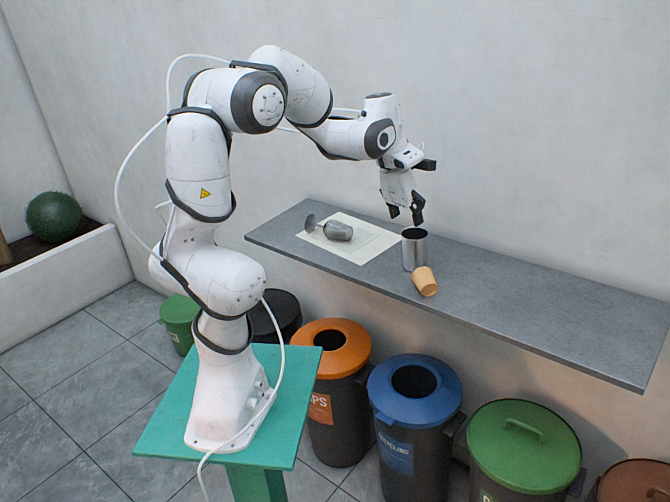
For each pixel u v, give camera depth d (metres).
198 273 0.919
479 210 1.476
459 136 1.410
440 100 1.398
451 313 1.285
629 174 1.179
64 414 2.469
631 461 1.397
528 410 1.561
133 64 2.286
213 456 1.018
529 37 1.183
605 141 1.180
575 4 1.097
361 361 1.803
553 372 1.568
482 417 1.555
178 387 1.187
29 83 3.092
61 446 2.308
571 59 1.149
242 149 2.059
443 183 1.513
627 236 1.244
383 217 1.730
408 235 1.462
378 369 1.753
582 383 1.519
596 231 1.287
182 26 1.954
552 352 1.141
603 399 1.498
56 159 3.330
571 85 1.172
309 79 0.968
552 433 1.482
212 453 1.024
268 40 1.704
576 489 1.408
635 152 1.151
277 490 1.317
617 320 1.212
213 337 0.993
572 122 1.207
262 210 2.159
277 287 2.356
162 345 2.837
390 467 1.761
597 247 1.304
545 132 1.257
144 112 2.410
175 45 2.033
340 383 1.808
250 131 0.868
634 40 1.060
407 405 1.595
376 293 1.930
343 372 1.769
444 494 1.866
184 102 0.925
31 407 2.528
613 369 1.084
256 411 1.093
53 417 2.459
